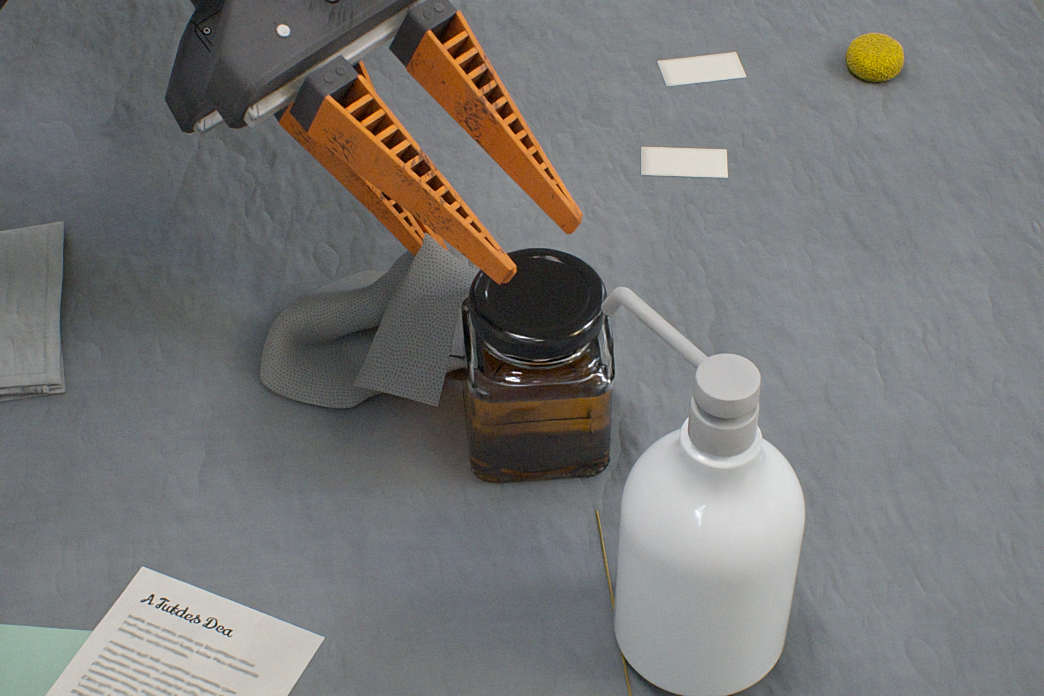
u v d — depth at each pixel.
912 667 0.934
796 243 1.133
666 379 1.060
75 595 0.960
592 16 1.278
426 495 1.004
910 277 1.114
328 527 0.989
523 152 0.869
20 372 1.050
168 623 0.948
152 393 1.051
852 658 0.937
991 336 1.083
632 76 1.236
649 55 1.251
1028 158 1.185
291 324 1.051
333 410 1.043
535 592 0.962
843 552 0.980
